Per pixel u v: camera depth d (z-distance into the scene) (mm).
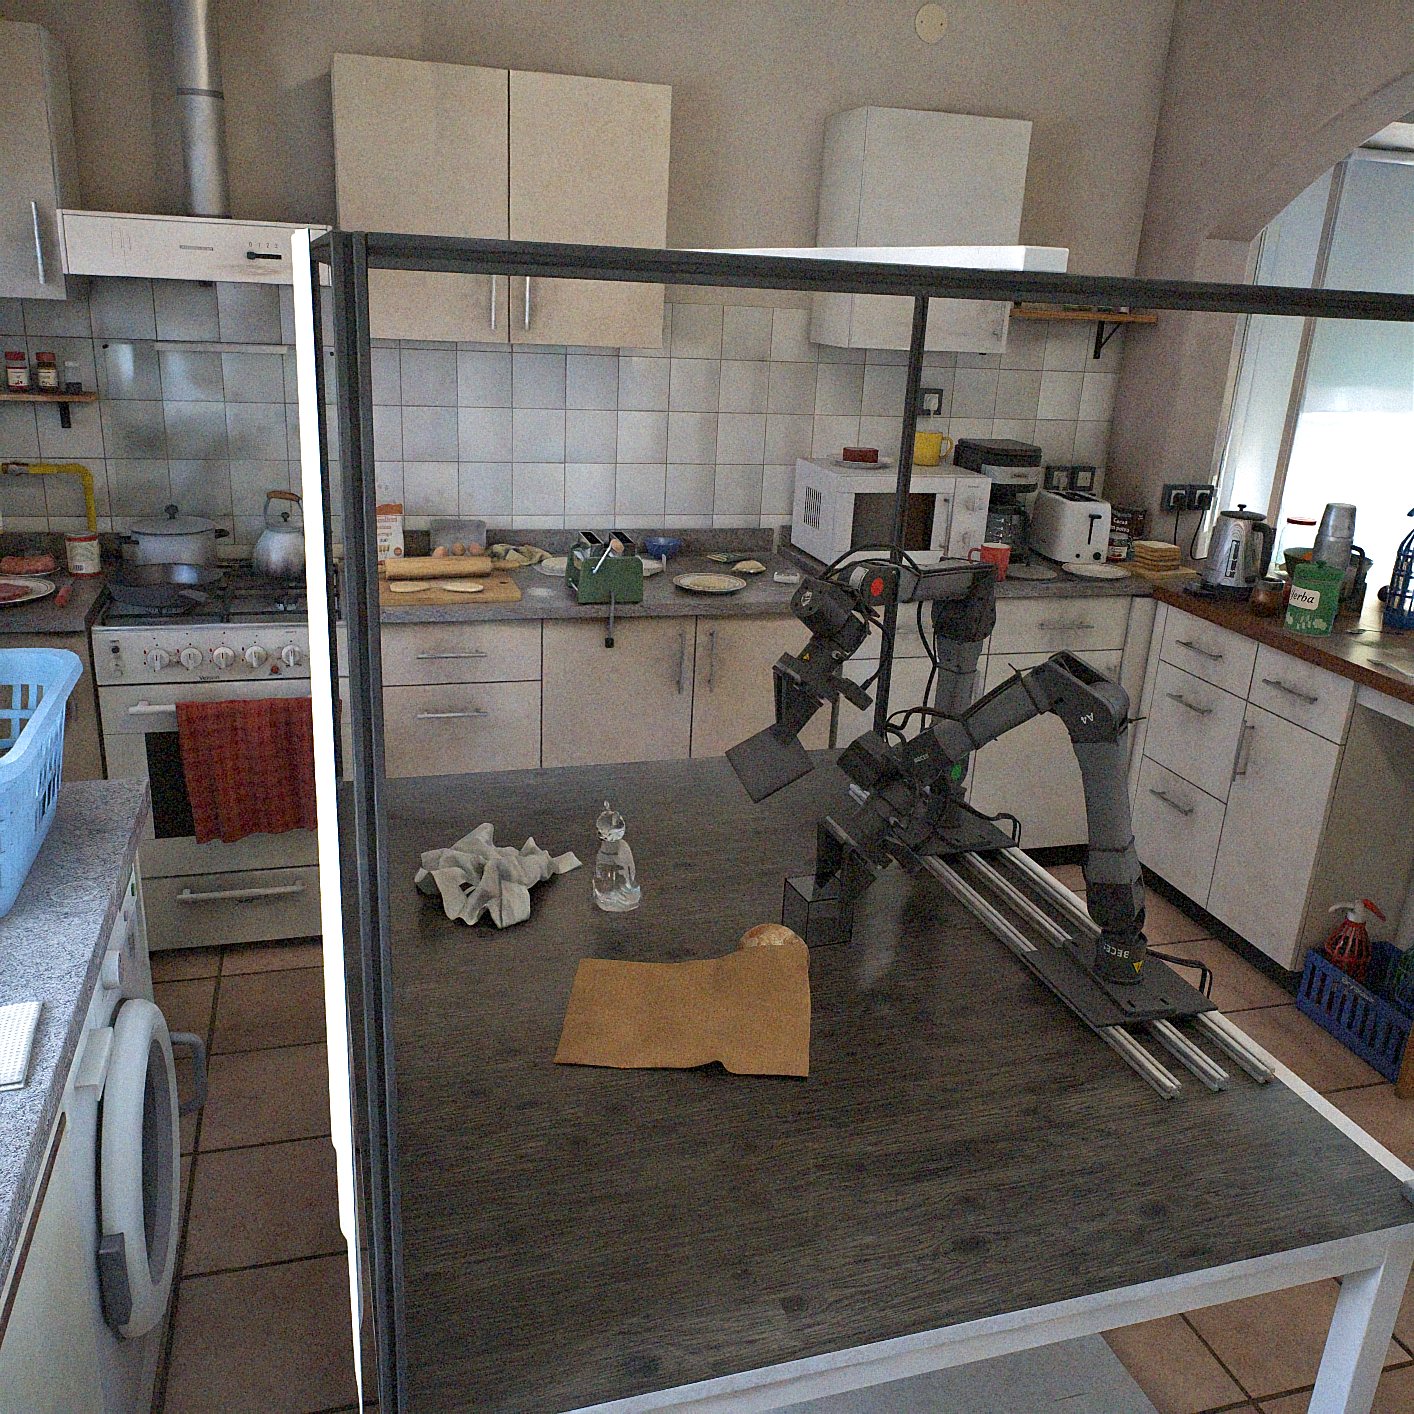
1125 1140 1431
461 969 1704
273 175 3159
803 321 3663
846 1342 1138
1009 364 3892
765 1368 1108
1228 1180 1375
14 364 3130
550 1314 1151
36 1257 1248
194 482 3336
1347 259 4731
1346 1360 1408
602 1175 1331
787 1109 1453
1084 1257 1253
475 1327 1132
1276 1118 1484
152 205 3106
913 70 3523
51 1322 1295
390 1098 906
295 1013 2956
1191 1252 1268
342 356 737
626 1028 1571
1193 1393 2058
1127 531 3915
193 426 3292
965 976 1755
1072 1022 1657
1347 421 4967
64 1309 1353
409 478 3490
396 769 3136
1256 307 912
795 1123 1429
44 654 1821
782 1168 1356
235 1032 2872
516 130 2982
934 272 829
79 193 3034
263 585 3291
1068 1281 1222
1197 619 3447
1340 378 4893
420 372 3408
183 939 3112
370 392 748
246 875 3105
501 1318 1143
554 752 3242
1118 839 1642
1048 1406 1740
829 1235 1264
